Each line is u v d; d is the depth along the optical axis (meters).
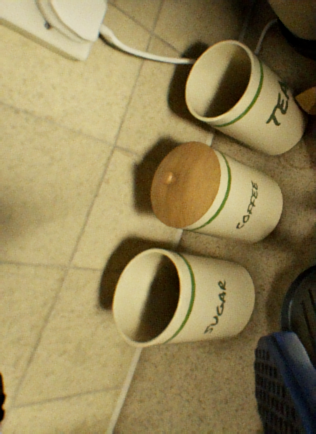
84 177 0.516
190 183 0.460
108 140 0.532
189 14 0.599
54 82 0.474
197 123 0.639
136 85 0.550
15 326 0.487
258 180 0.529
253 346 0.536
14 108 0.449
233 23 0.667
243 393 0.527
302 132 0.575
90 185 0.523
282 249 0.551
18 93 0.450
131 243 0.582
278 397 0.117
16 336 0.490
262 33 0.654
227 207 0.478
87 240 0.532
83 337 0.552
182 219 0.466
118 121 0.538
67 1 0.418
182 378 0.576
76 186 0.510
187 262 0.476
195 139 0.641
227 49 0.523
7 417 0.501
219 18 0.643
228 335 0.536
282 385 0.113
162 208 0.478
